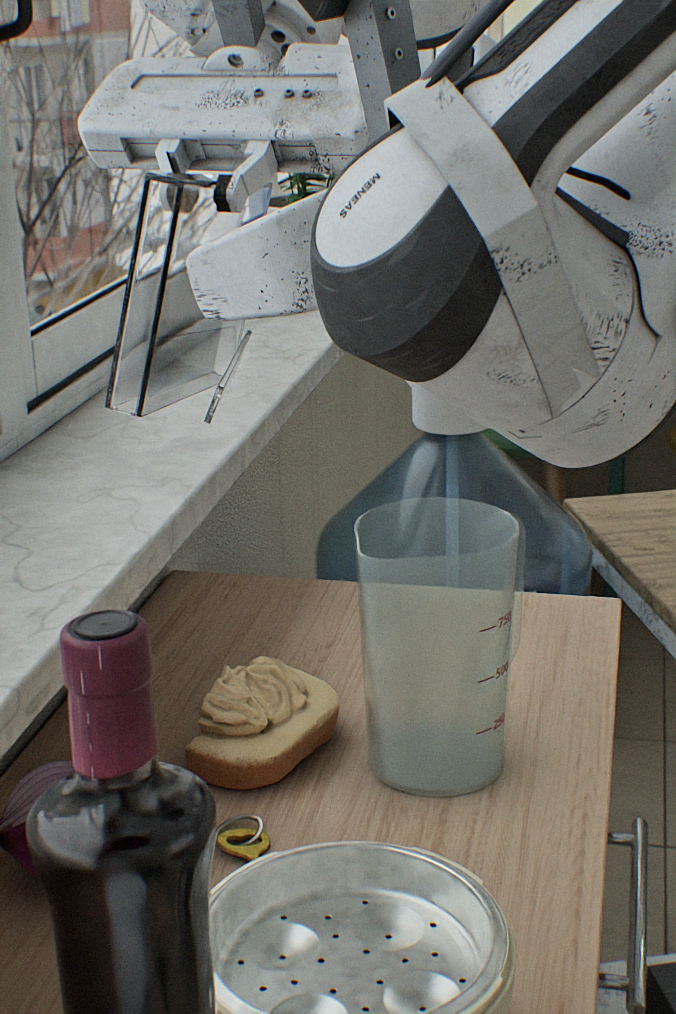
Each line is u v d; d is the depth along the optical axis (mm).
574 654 1075
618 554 1356
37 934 772
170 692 1034
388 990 622
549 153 513
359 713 997
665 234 569
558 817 866
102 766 482
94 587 846
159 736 973
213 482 1045
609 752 938
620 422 583
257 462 1539
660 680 2724
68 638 472
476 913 646
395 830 857
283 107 866
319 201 683
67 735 978
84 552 900
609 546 1377
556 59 511
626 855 2182
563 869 815
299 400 1297
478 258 508
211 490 1041
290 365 1337
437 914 670
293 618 1150
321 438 1845
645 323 571
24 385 1110
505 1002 600
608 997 1661
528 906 783
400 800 888
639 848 979
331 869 687
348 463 2028
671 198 567
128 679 473
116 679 471
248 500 1511
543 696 1013
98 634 470
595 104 508
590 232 561
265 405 1210
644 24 497
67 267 10024
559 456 606
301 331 1469
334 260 532
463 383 554
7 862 836
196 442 1115
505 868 817
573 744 948
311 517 1812
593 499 1503
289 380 1285
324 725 940
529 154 508
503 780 908
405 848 686
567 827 855
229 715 904
